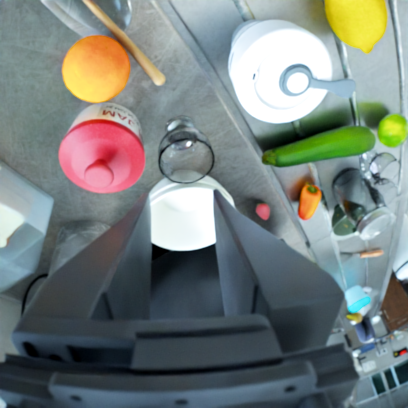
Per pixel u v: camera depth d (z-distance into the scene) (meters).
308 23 0.275
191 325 0.051
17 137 0.276
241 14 0.262
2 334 0.388
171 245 0.364
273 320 0.056
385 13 0.208
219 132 0.320
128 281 0.081
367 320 1.777
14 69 0.219
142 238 0.104
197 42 0.284
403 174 0.520
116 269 0.070
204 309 0.348
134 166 0.264
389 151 0.458
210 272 0.388
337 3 0.217
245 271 0.070
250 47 0.189
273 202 0.434
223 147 0.338
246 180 0.387
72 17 0.196
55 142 0.292
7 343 0.387
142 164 0.268
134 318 0.084
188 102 0.285
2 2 0.169
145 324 0.051
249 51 0.191
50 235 0.414
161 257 0.455
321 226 0.616
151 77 0.238
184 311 0.355
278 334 0.058
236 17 0.265
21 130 0.271
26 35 0.199
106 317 0.062
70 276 0.066
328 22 0.274
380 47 0.299
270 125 0.384
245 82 0.211
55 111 0.264
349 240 0.702
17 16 0.183
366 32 0.224
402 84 0.344
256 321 0.051
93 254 0.076
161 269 0.433
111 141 0.237
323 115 0.381
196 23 0.266
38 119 0.266
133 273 0.088
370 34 0.226
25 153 0.294
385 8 0.206
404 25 0.272
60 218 0.388
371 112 0.385
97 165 0.231
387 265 0.948
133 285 0.087
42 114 0.263
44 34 0.203
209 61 0.304
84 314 0.053
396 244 0.811
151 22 0.216
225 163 0.358
